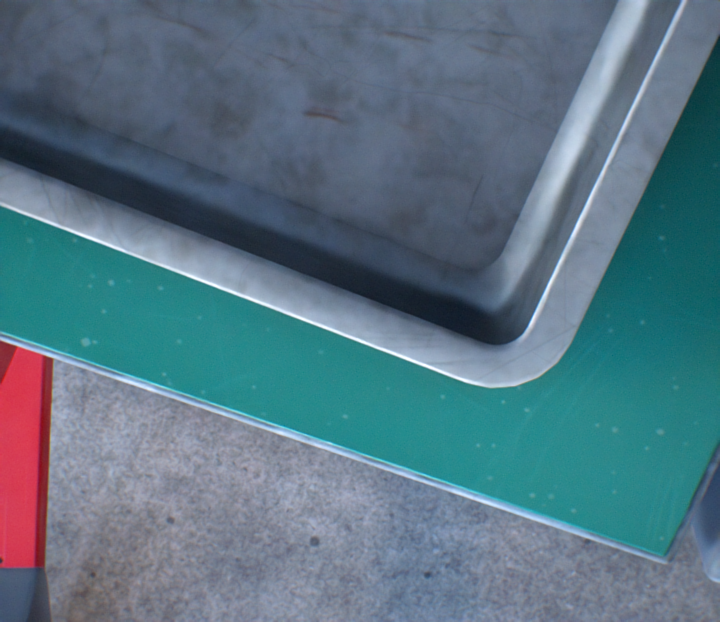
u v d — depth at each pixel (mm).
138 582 1223
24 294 327
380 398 332
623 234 322
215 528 1210
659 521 339
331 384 331
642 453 335
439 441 335
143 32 309
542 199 316
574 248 306
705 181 319
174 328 328
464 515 1205
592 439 334
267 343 329
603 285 325
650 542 341
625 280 325
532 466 336
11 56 310
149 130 314
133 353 330
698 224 321
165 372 331
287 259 311
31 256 324
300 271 309
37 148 310
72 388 1180
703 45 295
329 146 314
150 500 1204
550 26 307
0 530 985
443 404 332
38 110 313
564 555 1213
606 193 303
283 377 331
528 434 334
